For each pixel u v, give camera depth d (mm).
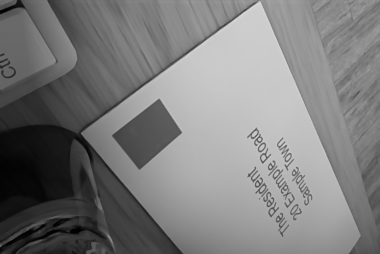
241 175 214
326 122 265
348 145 287
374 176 1742
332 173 274
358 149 1619
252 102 212
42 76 126
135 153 169
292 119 237
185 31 180
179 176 186
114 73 160
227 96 200
